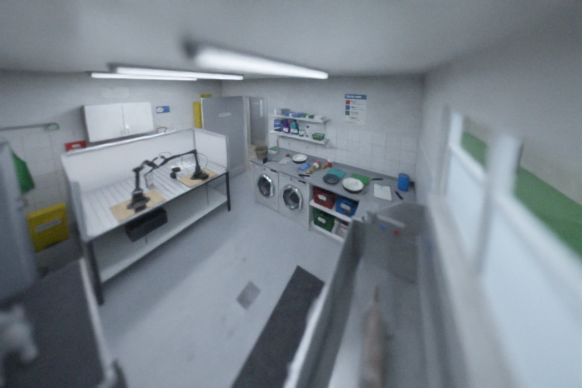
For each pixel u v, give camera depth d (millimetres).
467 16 354
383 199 1921
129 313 1488
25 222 1320
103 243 1940
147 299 1597
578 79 273
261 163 2782
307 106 2973
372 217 1529
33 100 2030
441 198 1165
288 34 502
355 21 395
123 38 555
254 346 1317
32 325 865
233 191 3327
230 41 589
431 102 1514
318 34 499
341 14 358
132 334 1357
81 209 1402
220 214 2722
